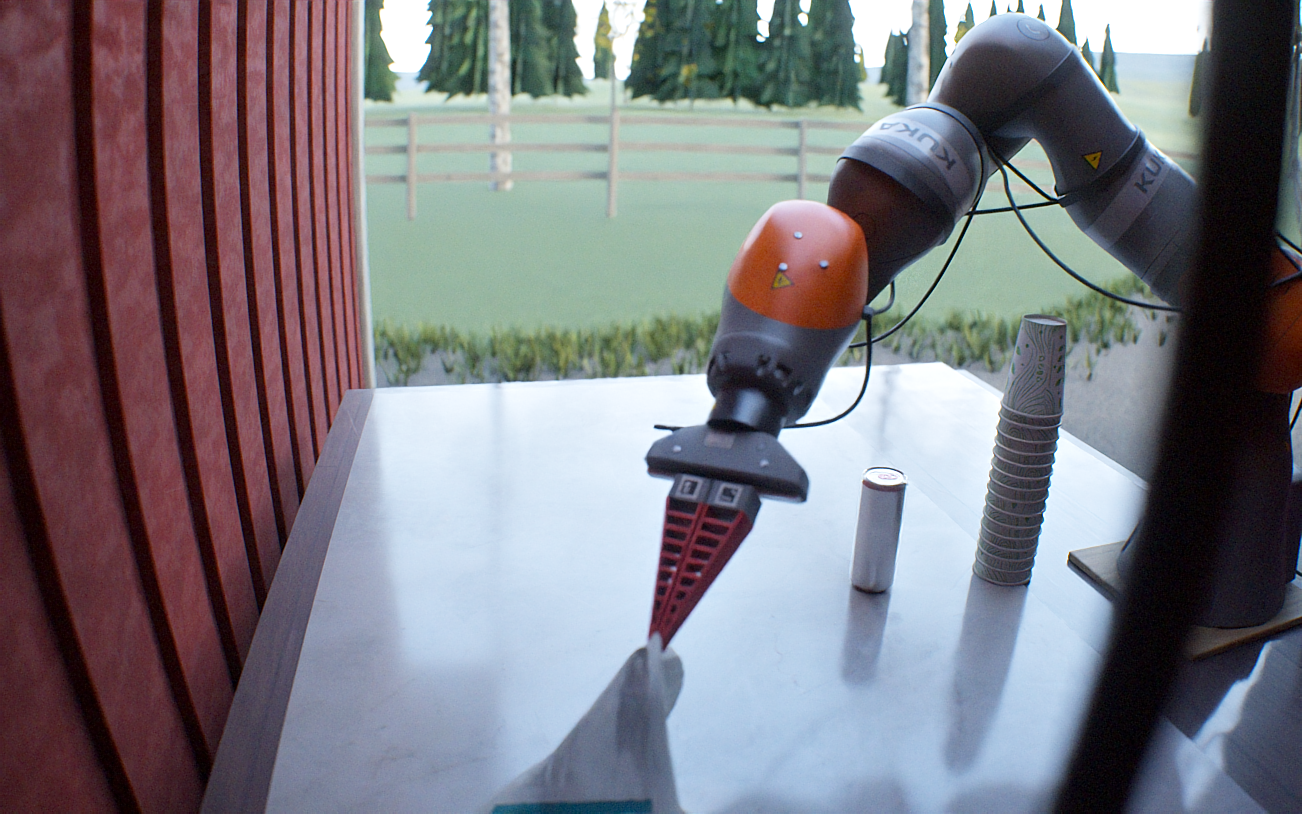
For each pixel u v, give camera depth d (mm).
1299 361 782
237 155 1158
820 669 869
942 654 890
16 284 513
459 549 1086
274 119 1397
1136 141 875
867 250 868
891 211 835
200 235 985
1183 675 116
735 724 782
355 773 679
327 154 1985
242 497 1164
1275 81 92
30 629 492
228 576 1022
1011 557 1015
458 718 769
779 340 726
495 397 1649
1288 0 88
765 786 700
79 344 624
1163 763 690
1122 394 4519
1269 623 882
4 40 475
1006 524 1008
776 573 1059
